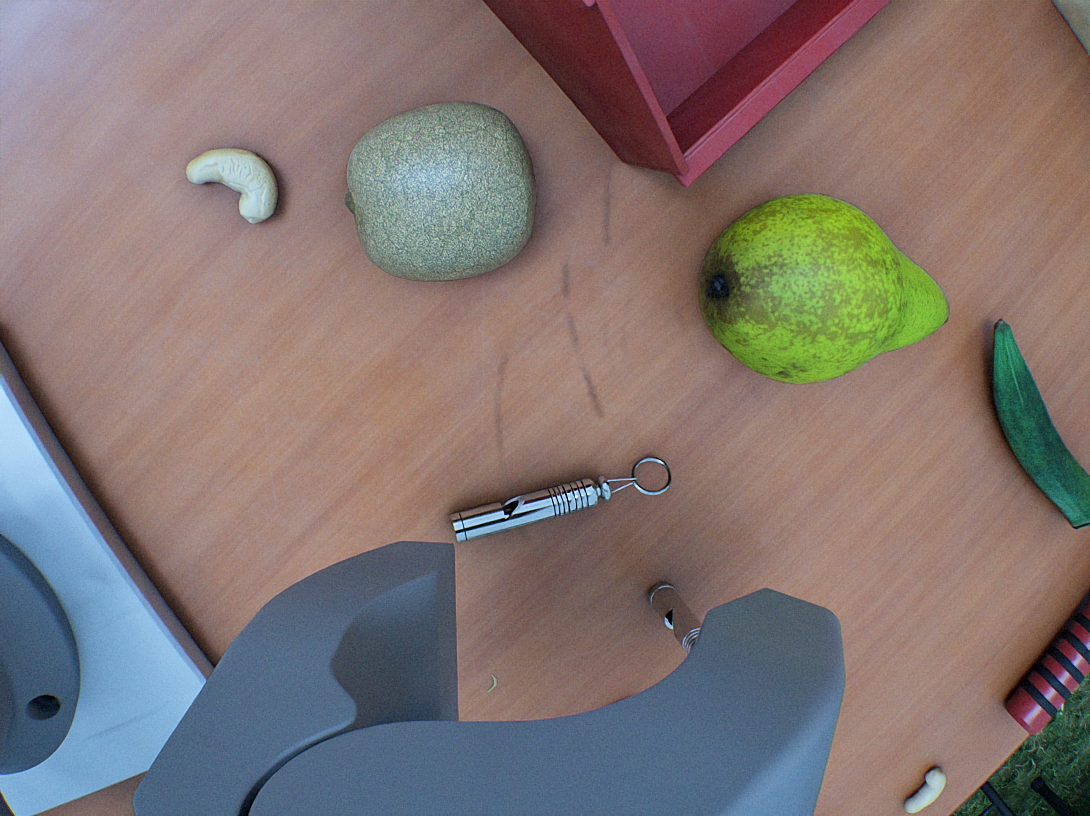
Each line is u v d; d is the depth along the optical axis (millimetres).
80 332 246
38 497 242
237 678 123
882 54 281
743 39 264
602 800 102
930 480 343
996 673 399
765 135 280
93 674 264
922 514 348
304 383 269
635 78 199
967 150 301
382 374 274
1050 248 325
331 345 267
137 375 255
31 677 240
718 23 261
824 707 122
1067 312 338
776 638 146
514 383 286
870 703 377
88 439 256
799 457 322
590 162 269
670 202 280
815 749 116
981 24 287
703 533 322
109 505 264
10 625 234
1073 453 365
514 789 104
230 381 263
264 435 271
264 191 239
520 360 284
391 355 273
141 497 266
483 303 275
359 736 113
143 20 223
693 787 104
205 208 245
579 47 212
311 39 238
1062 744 1709
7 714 228
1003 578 376
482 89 254
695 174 236
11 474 238
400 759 108
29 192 229
